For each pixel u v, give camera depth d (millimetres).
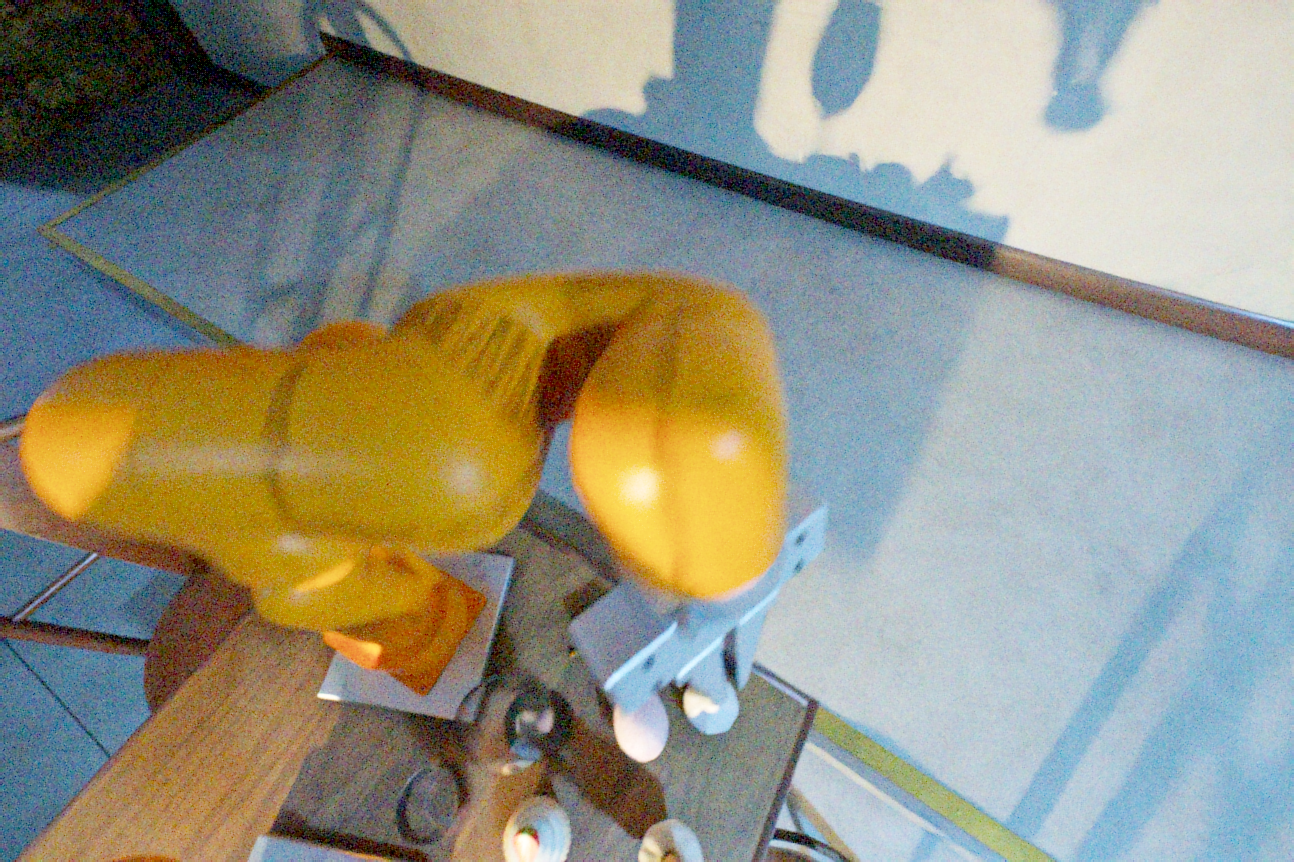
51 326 2091
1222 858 822
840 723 926
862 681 958
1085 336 1289
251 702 666
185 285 1606
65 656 1464
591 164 1771
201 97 2873
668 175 1713
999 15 1049
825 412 1236
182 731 656
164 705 672
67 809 627
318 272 1599
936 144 1267
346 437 174
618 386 163
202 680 683
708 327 180
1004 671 952
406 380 180
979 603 1009
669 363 162
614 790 592
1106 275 1283
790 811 1176
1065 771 879
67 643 929
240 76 2813
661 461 153
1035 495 1105
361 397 179
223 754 640
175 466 188
